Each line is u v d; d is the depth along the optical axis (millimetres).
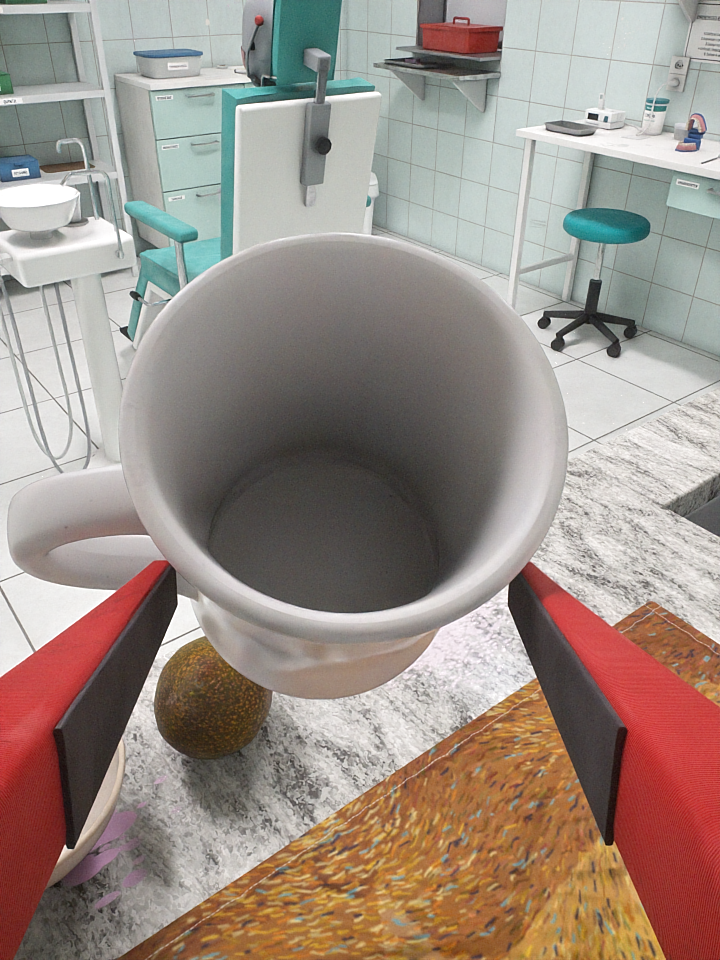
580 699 115
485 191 3840
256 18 1799
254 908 418
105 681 115
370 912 417
